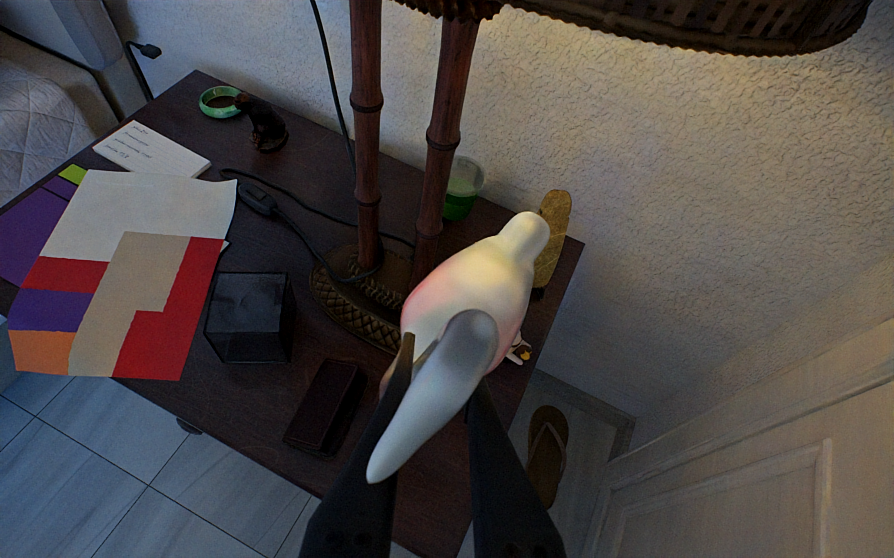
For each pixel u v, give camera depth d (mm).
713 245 670
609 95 577
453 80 324
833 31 179
